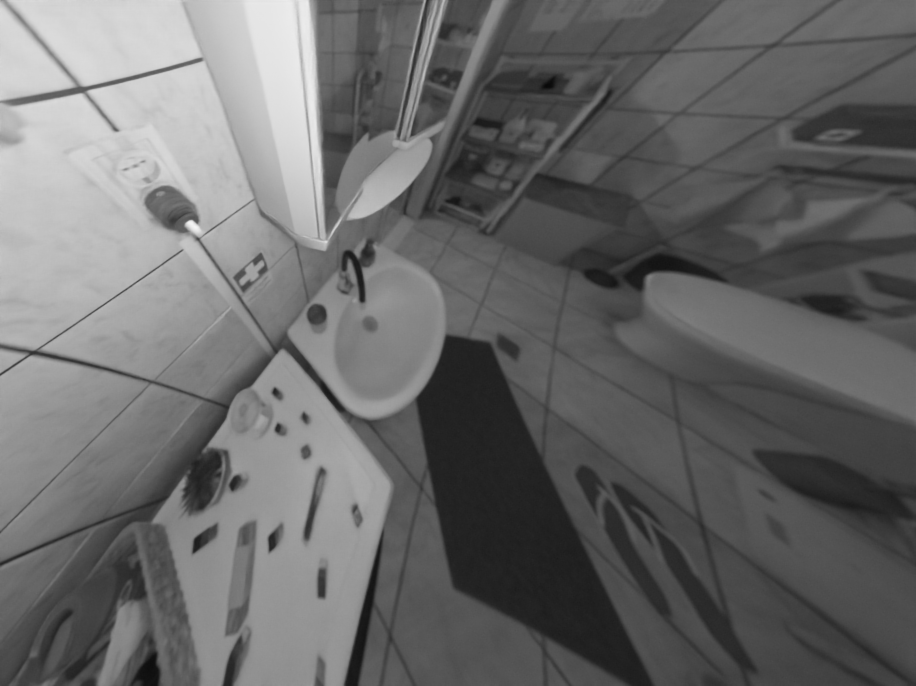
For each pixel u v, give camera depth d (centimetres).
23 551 47.7
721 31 128.2
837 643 113.7
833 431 134.0
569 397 144.0
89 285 33.5
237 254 52.9
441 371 150.2
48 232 28.1
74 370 37.9
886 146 120.5
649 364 154.2
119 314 38.6
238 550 59.7
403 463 128.6
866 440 130.6
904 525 115.4
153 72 28.5
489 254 201.8
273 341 90.4
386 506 66.0
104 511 58.6
